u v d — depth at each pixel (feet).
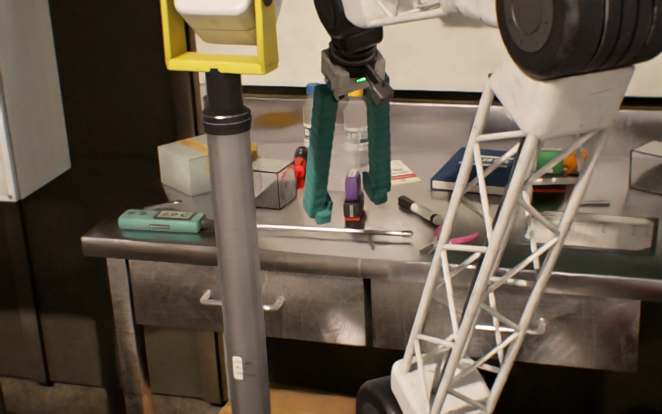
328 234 6.344
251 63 4.013
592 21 2.934
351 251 6.094
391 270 5.983
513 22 3.160
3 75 6.203
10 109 6.290
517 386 8.559
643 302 8.011
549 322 5.904
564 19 2.929
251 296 4.402
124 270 6.612
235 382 4.546
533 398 8.556
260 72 4.005
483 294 3.831
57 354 9.768
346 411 7.710
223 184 4.219
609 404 8.387
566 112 3.224
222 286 4.410
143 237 6.436
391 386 4.622
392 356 8.785
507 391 8.600
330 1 4.557
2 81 6.209
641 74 7.284
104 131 8.797
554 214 6.438
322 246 6.181
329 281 6.203
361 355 8.864
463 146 7.697
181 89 8.395
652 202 6.579
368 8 4.346
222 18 3.996
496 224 3.572
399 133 7.799
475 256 4.141
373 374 8.897
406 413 4.517
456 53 7.592
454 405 4.480
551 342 5.944
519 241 6.090
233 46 8.052
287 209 6.758
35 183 6.594
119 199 8.990
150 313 6.639
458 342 4.002
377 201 5.739
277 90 8.236
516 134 3.361
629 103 7.519
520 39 3.141
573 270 5.719
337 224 6.485
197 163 7.008
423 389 4.405
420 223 6.438
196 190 7.057
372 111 5.255
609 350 5.863
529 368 8.472
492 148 7.641
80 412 10.014
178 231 6.463
